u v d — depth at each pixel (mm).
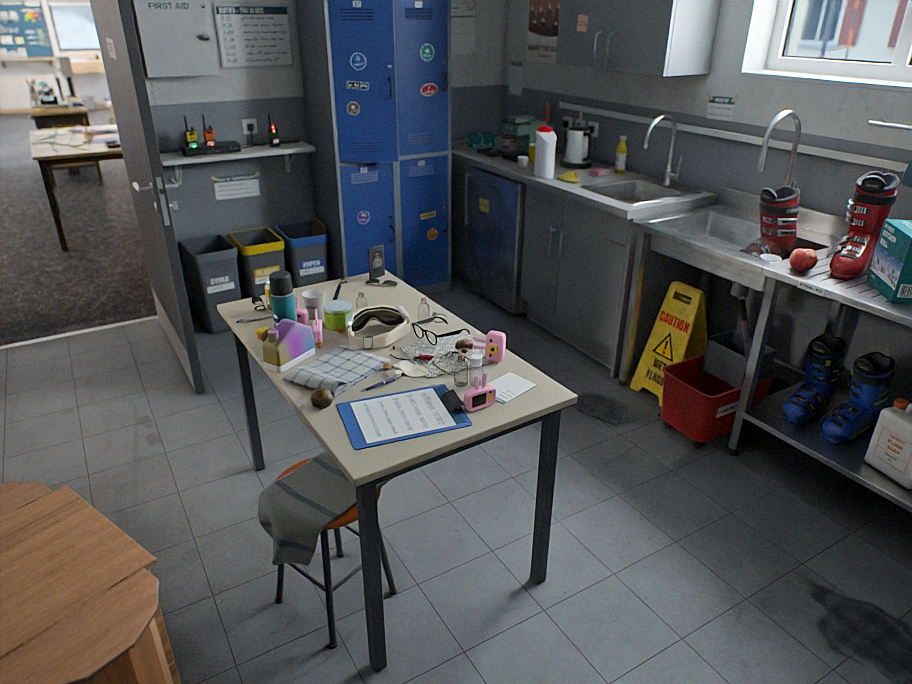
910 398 2729
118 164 8045
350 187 3842
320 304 2301
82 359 3602
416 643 2003
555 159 4040
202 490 2631
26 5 11367
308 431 3001
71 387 3337
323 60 3555
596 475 2727
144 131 2704
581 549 2354
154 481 2680
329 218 4045
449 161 4112
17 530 1385
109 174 7565
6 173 7588
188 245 3908
